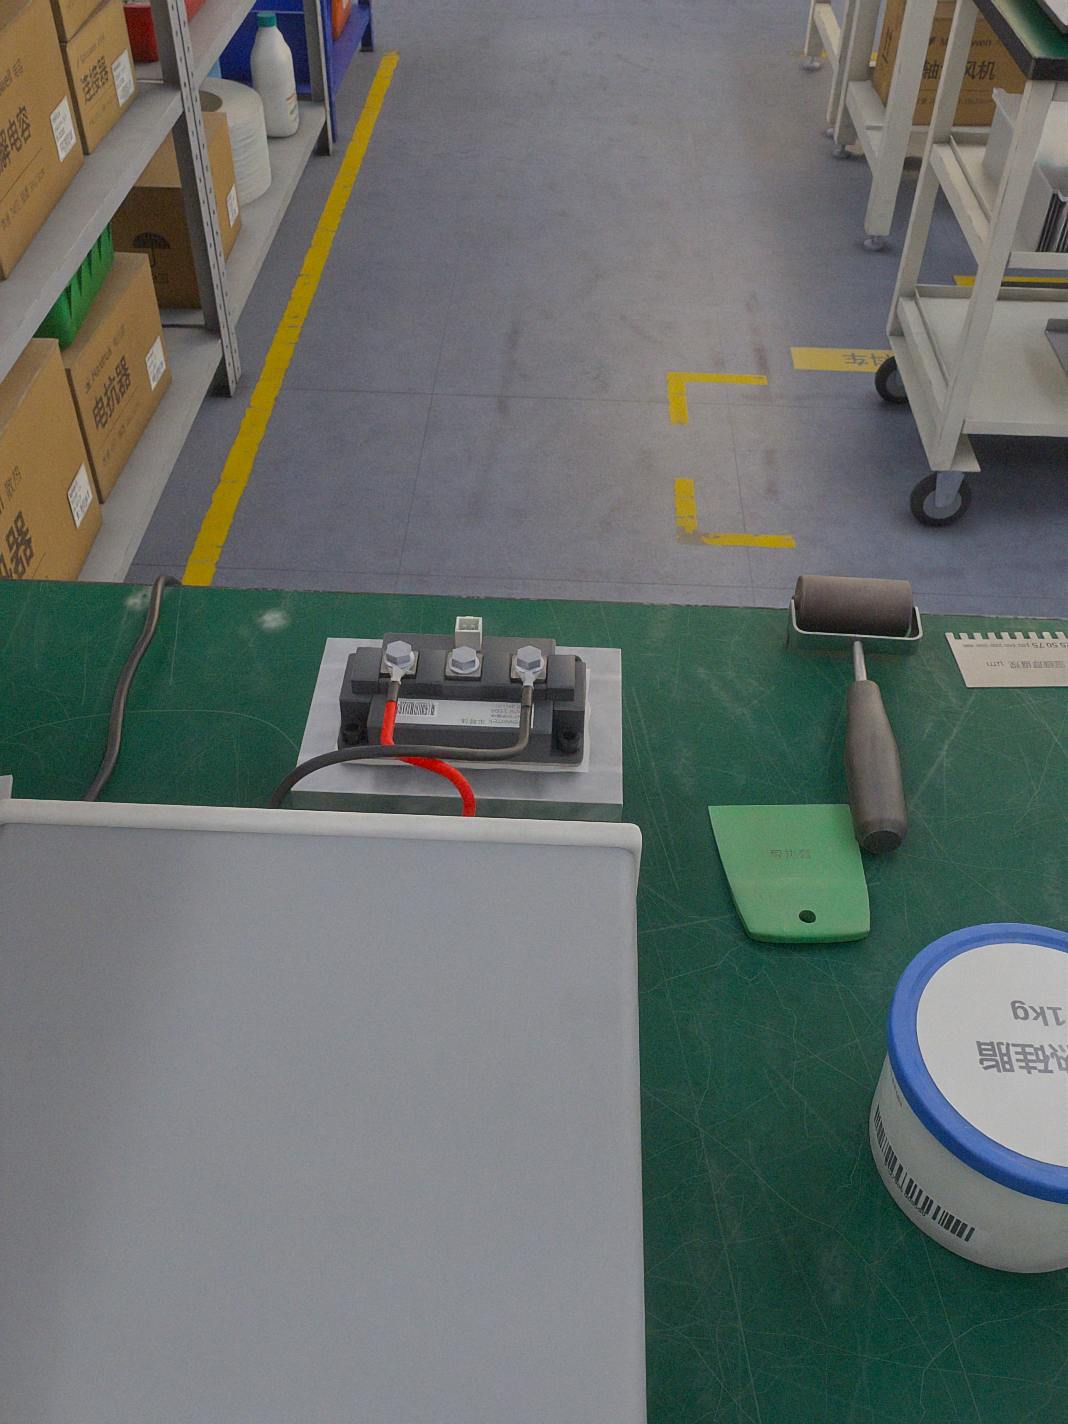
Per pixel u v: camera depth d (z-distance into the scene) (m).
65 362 1.861
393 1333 0.327
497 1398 0.317
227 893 0.427
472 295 2.801
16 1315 0.329
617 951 0.413
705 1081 0.538
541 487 2.274
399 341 2.647
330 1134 0.366
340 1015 0.394
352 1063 0.382
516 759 0.560
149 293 2.141
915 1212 0.489
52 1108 0.370
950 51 2.088
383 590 2.058
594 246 2.989
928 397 2.149
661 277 2.879
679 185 3.255
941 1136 0.445
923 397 2.260
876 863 0.624
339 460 2.325
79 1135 0.365
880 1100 0.500
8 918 0.418
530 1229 0.347
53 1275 0.336
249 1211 0.349
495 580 2.081
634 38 4.098
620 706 0.592
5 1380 0.318
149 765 0.663
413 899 0.427
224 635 0.738
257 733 0.681
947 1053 0.464
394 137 3.456
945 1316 0.470
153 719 0.687
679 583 2.084
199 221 2.283
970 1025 0.473
